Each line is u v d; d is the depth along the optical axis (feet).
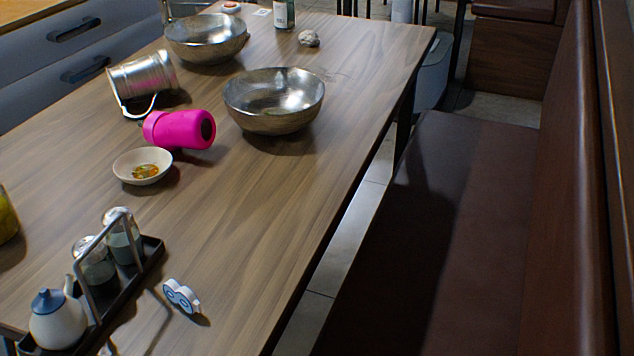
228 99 3.362
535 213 3.351
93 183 2.946
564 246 2.088
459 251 3.717
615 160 2.108
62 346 1.999
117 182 2.952
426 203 4.145
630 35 3.117
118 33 5.488
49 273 2.403
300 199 2.820
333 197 2.832
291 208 2.761
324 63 4.195
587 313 1.615
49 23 4.720
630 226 1.776
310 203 2.793
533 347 2.271
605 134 2.407
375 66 4.144
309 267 2.436
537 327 2.286
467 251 3.716
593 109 2.617
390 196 4.218
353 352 3.061
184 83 3.929
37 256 2.490
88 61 5.225
